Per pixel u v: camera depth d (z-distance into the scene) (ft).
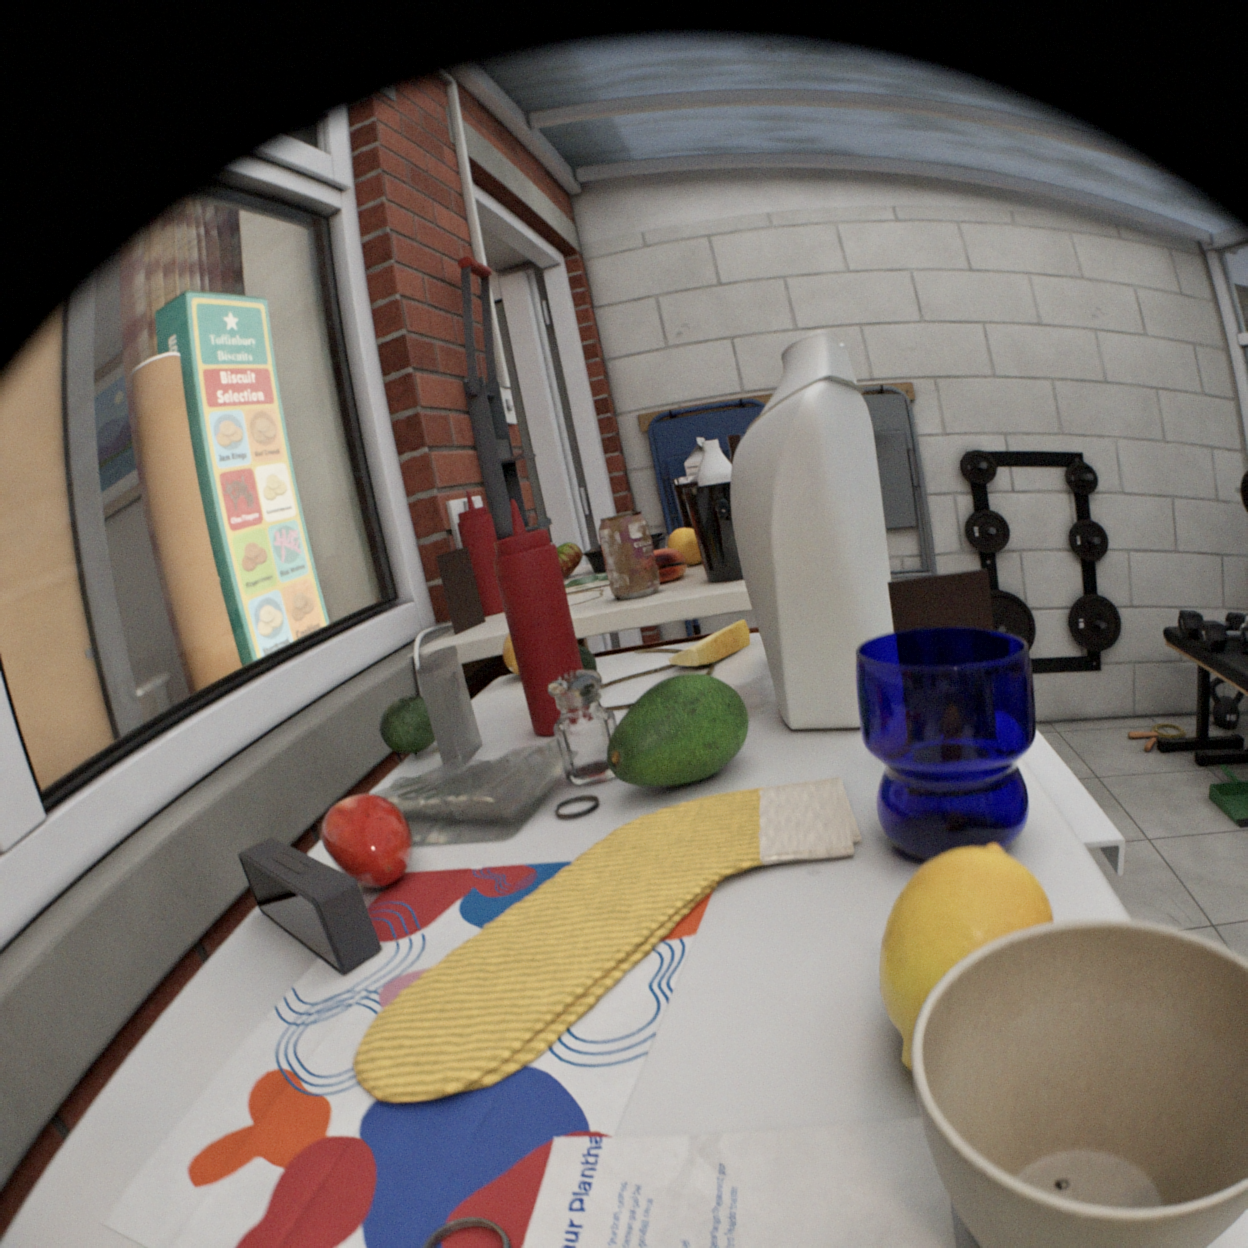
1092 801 1.481
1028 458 7.686
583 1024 1.056
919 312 6.932
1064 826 1.294
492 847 1.625
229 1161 0.902
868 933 1.123
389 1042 1.044
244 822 2.116
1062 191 5.354
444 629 3.857
